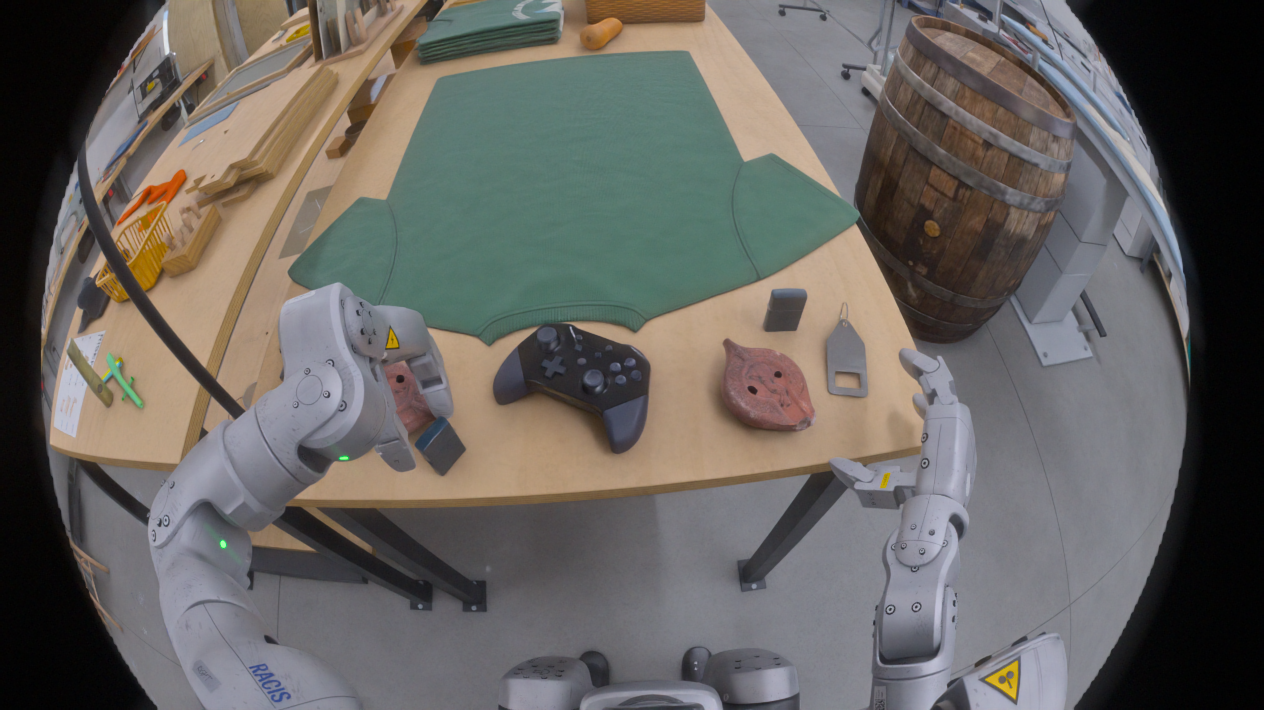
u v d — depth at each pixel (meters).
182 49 1.953
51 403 1.034
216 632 0.141
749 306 0.578
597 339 0.521
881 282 0.592
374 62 0.947
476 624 1.134
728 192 0.686
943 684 0.237
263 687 0.118
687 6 1.058
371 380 0.287
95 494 1.263
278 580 1.175
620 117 0.811
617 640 1.106
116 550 1.136
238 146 0.658
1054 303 1.430
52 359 1.082
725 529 1.247
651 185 0.699
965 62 0.857
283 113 0.714
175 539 0.202
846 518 1.234
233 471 0.231
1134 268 1.741
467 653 1.091
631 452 0.488
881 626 0.273
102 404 0.449
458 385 0.538
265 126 0.681
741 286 0.593
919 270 1.303
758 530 1.239
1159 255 1.497
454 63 1.023
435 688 1.036
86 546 1.082
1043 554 1.074
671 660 1.072
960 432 0.331
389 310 0.356
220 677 0.112
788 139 0.771
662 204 0.675
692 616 1.130
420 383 0.449
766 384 0.486
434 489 0.473
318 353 0.266
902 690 0.244
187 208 0.669
